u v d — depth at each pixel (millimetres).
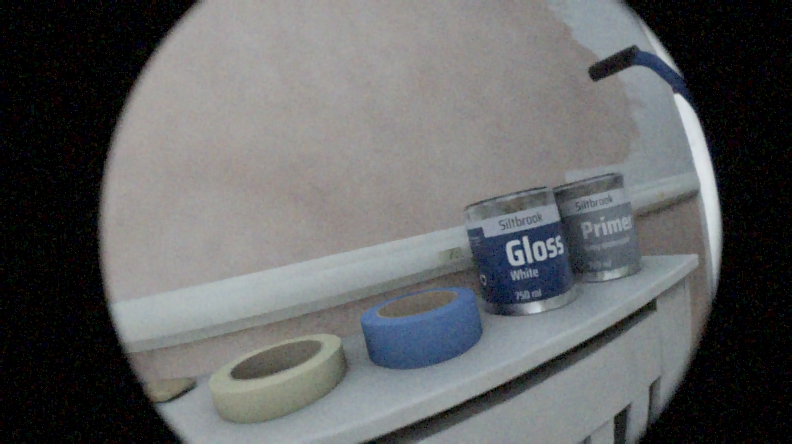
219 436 146
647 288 233
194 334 265
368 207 347
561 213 316
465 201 389
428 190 374
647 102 567
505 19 455
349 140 348
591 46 524
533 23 476
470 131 404
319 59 347
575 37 510
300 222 321
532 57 462
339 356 213
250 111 316
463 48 418
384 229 350
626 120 527
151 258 268
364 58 366
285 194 319
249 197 307
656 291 236
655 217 523
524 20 469
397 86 376
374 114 362
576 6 532
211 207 293
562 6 514
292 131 329
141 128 274
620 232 283
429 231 368
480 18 437
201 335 268
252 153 312
